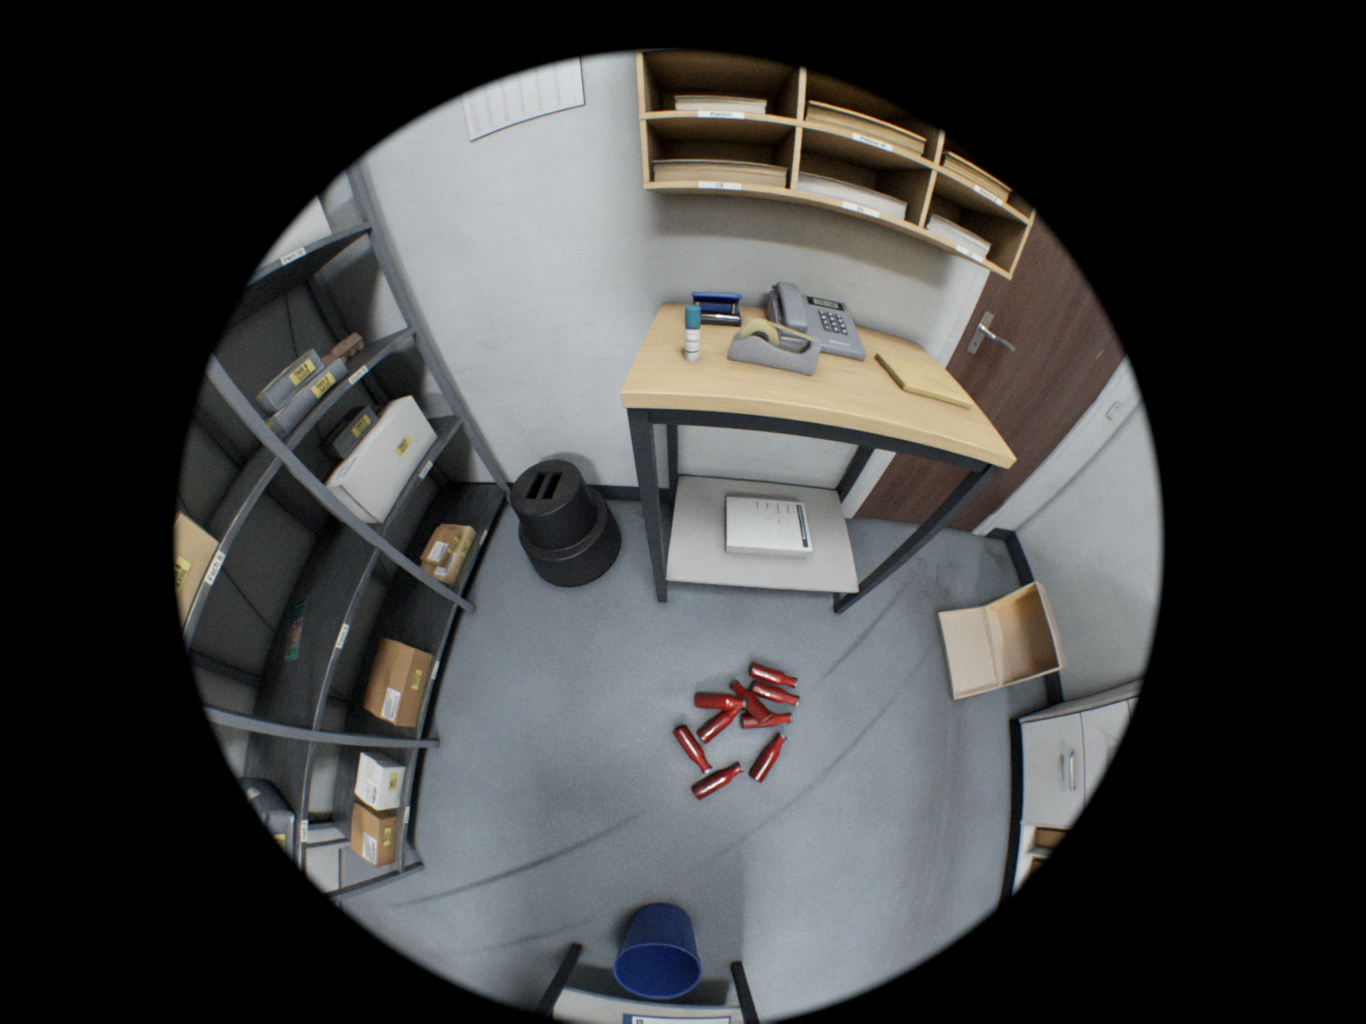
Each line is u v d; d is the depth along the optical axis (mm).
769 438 1060
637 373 453
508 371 898
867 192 265
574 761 883
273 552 527
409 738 743
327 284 463
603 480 1367
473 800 771
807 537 1017
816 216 429
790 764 855
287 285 290
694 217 485
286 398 359
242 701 328
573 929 520
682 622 1151
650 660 1078
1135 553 391
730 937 504
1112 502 519
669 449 1096
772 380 438
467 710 958
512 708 975
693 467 1239
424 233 446
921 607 1118
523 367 886
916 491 1159
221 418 272
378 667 794
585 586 1239
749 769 858
